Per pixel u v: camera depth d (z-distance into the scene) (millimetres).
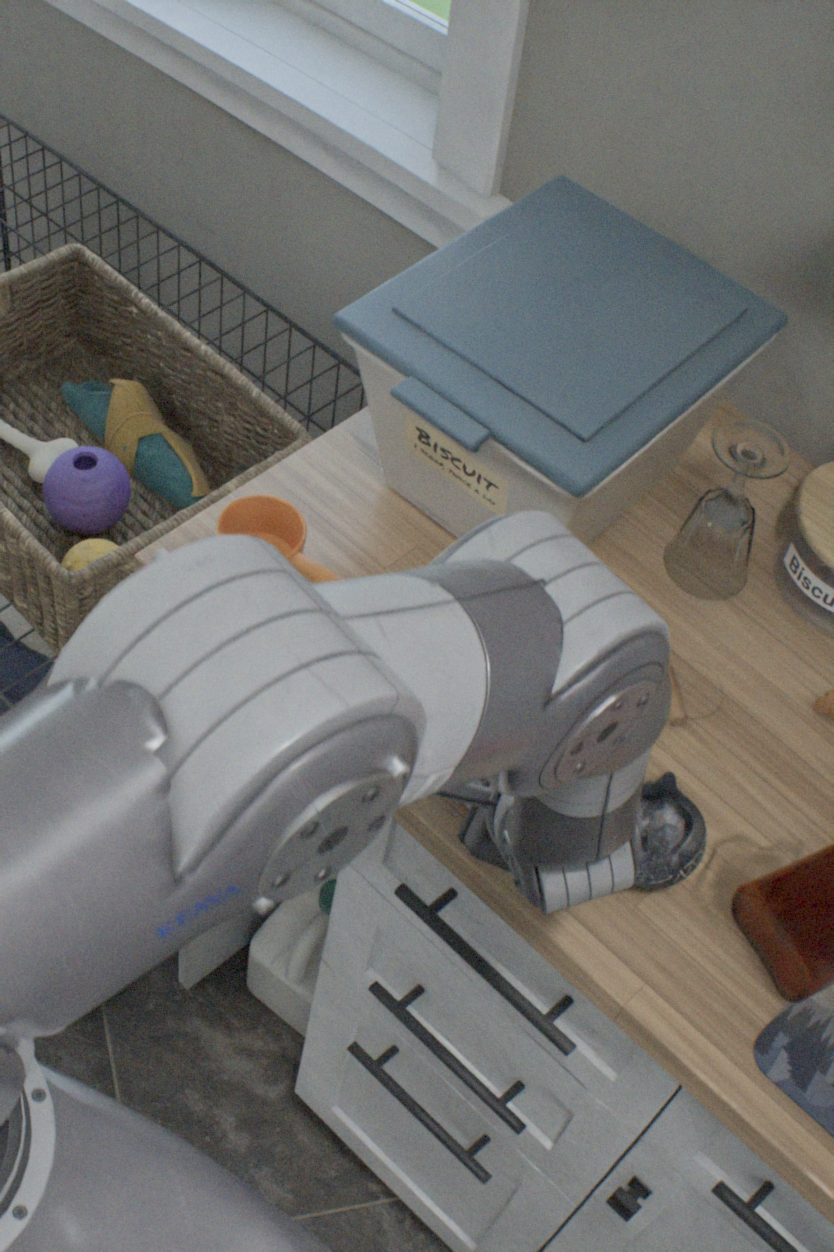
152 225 1934
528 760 543
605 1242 1292
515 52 1340
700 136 1234
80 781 428
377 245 1677
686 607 1220
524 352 1127
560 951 1033
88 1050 1910
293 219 1774
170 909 434
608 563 1249
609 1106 1149
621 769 653
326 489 1300
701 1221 1122
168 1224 513
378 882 1273
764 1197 1015
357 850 470
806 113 1130
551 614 535
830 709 1144
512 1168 1372
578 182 1383
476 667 499
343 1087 1649
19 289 1659
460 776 514
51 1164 526
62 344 1758
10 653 2196
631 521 1278
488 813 892
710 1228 1116
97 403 1667
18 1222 512
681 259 1209
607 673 535
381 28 1607
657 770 1122
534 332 1142
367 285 1731
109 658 449
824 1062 963
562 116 1352
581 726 543
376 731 435
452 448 1162
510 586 535
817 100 1114
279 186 1760
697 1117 1046
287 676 433
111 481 1530
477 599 519
